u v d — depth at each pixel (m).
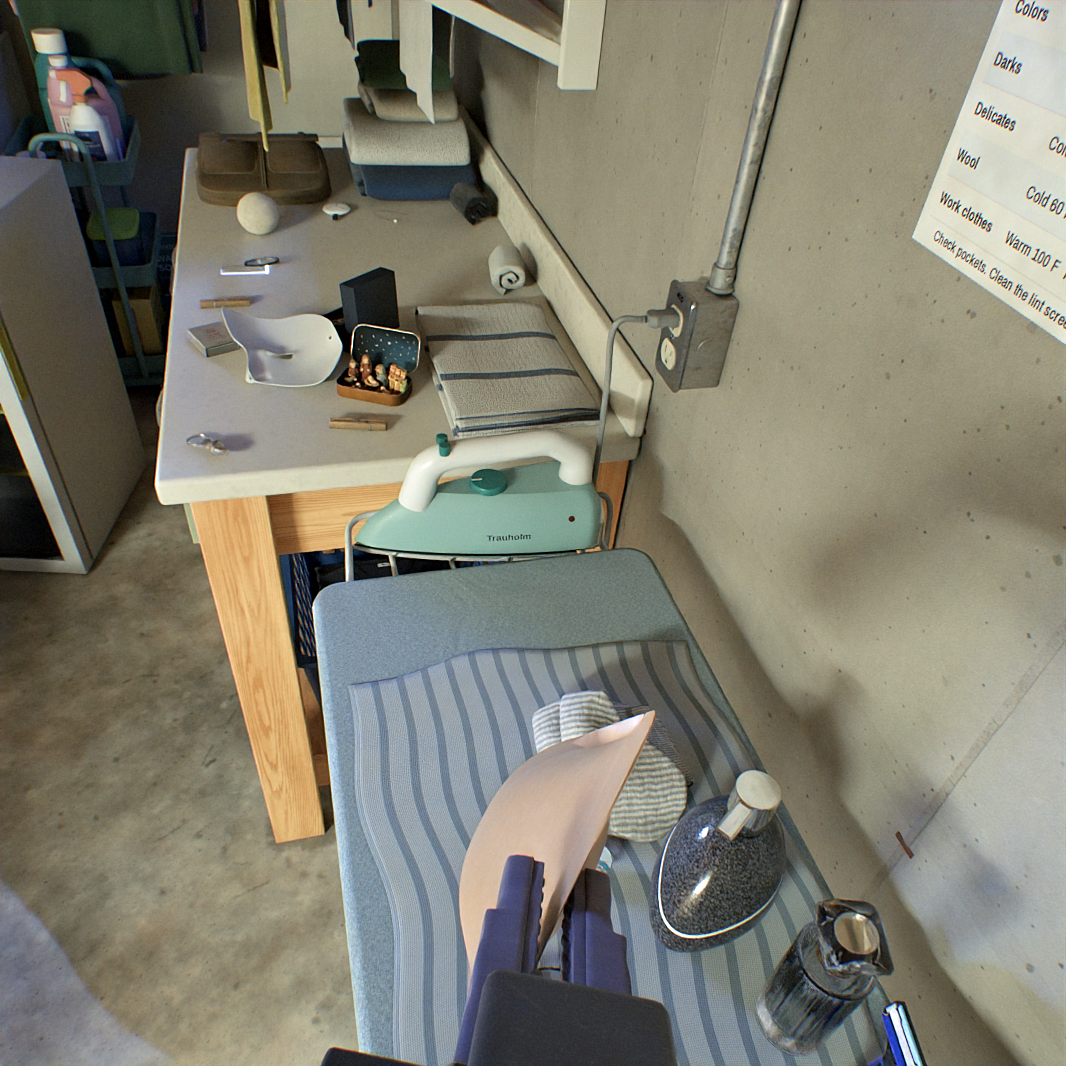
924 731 0.655
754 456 0.855
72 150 2.281
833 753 0.781
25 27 2.294
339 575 1.773
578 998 0.142
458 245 1.554
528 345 1.251
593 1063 0.127
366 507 1.163
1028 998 0.583
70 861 1.550
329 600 0.869
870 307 0.657
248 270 1.417
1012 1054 0.605
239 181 1.629
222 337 1.219
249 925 1.487
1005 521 0.553
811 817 0.832
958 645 0.608
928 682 0.644
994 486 0.559
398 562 1.823
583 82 1.134
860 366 0.677
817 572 0.771
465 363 1.199
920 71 0.579
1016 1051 0.601
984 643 0.584
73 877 1.528
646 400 1.086
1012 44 0.504
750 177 0.778
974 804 0.612
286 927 1.489
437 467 0.888
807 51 0.695
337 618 0.851
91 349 2.036
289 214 1.586
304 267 1.441
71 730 1.756
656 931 0.616
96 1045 1.332
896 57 0.599
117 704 1.813
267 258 1.448
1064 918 0.545
